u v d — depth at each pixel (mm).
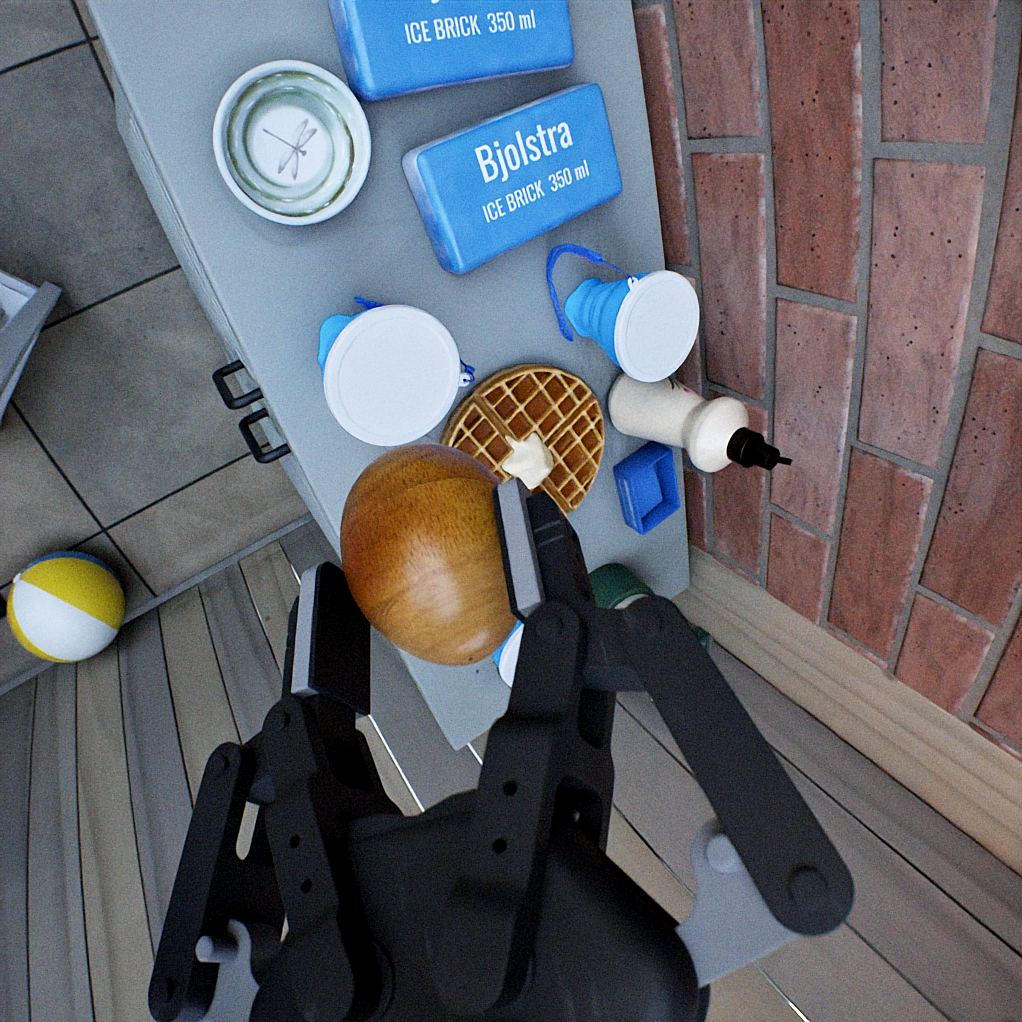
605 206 497
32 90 793
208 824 123
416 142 395
